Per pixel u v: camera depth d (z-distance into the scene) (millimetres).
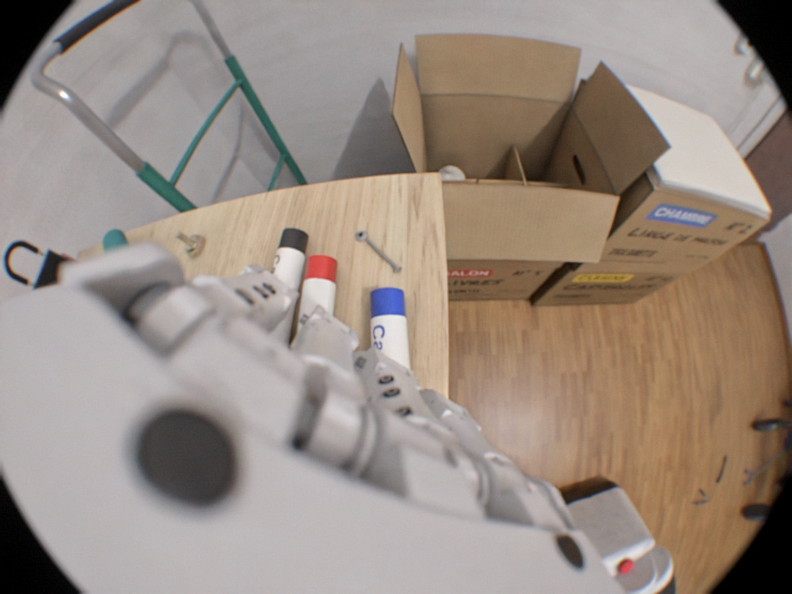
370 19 359
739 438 470
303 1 306
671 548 405
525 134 540
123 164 332
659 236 377
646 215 329
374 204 168
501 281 746
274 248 169
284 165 776
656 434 634
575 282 658
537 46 338
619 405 713
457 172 619
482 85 440
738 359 599
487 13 325
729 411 542
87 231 277
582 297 772
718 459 485
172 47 317
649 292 695
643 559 249
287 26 354
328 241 163
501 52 368
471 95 465
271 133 541
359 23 367
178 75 395
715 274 758
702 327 709
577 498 563
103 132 158
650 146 253
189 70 393
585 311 848
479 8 318
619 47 298
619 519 396
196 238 176
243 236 177
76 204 244
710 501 420
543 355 828
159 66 333
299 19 344
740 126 271
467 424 60
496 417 788
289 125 624
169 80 378
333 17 349
